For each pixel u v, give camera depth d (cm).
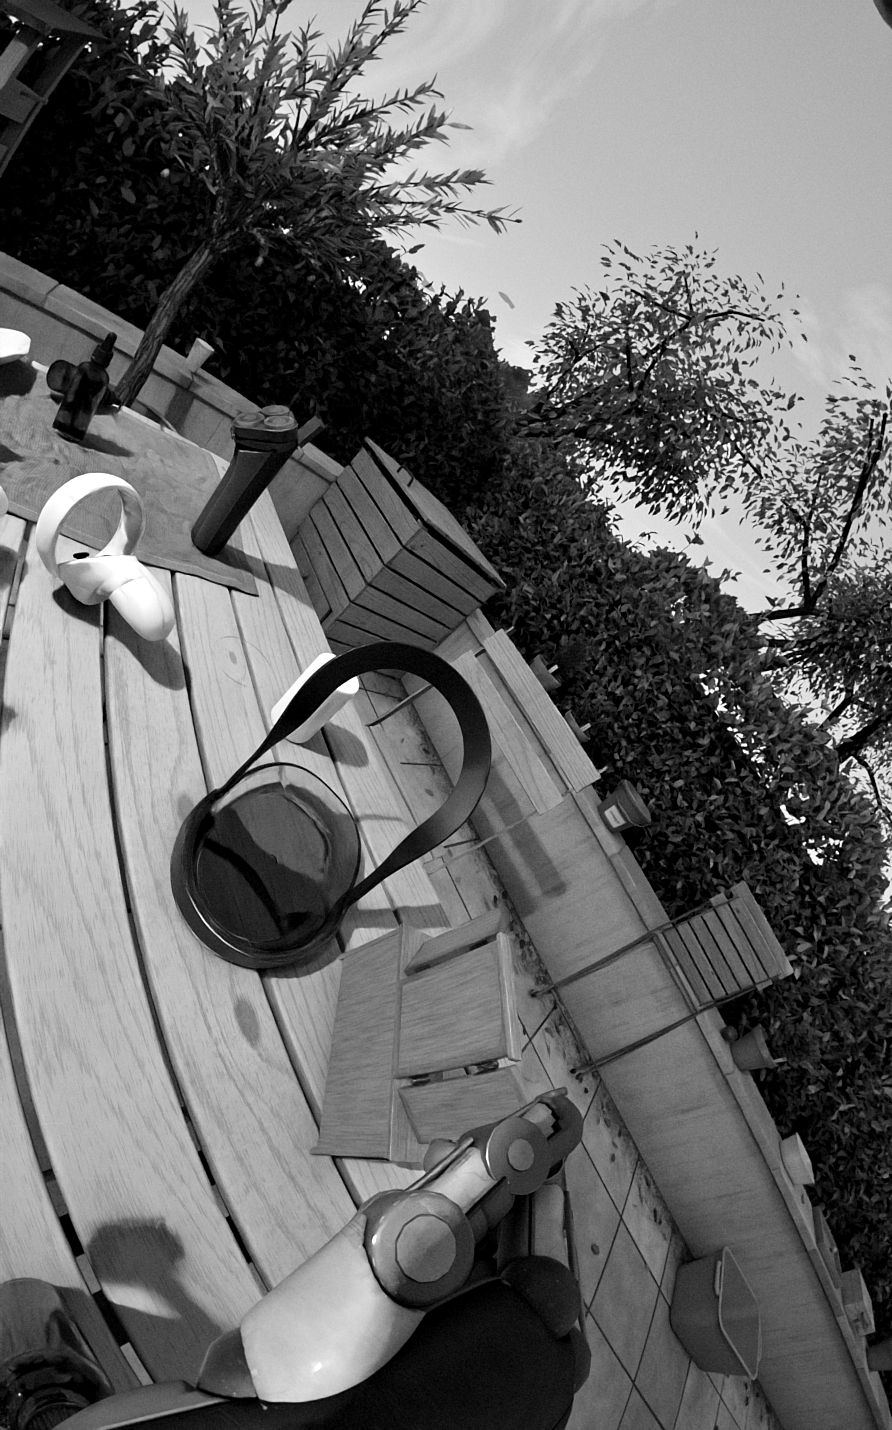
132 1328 7.3
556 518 236.0
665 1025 142.3
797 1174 101.8
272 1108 18.0
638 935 154.3
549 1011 157.1
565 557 232.4
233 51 21.4
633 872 163.5
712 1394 58.5
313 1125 18.8
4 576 22.4
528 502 265.1
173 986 18.6
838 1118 119.5
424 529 154.3
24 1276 6.4
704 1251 108.9
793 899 159.5
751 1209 105.0
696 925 138.8
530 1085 123.2
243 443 34.9
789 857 164.0
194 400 129.4
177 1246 10.8
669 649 198.8
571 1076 140.3
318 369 172.0
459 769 210.3
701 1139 124.3
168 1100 14.9
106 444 38.7
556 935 173.4
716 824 176.4
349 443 216.8
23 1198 8.4
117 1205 10.5
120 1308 7.6
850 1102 122.6
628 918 157.6
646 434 314.8
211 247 69.1
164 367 112.8
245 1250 13.0
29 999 13.3
